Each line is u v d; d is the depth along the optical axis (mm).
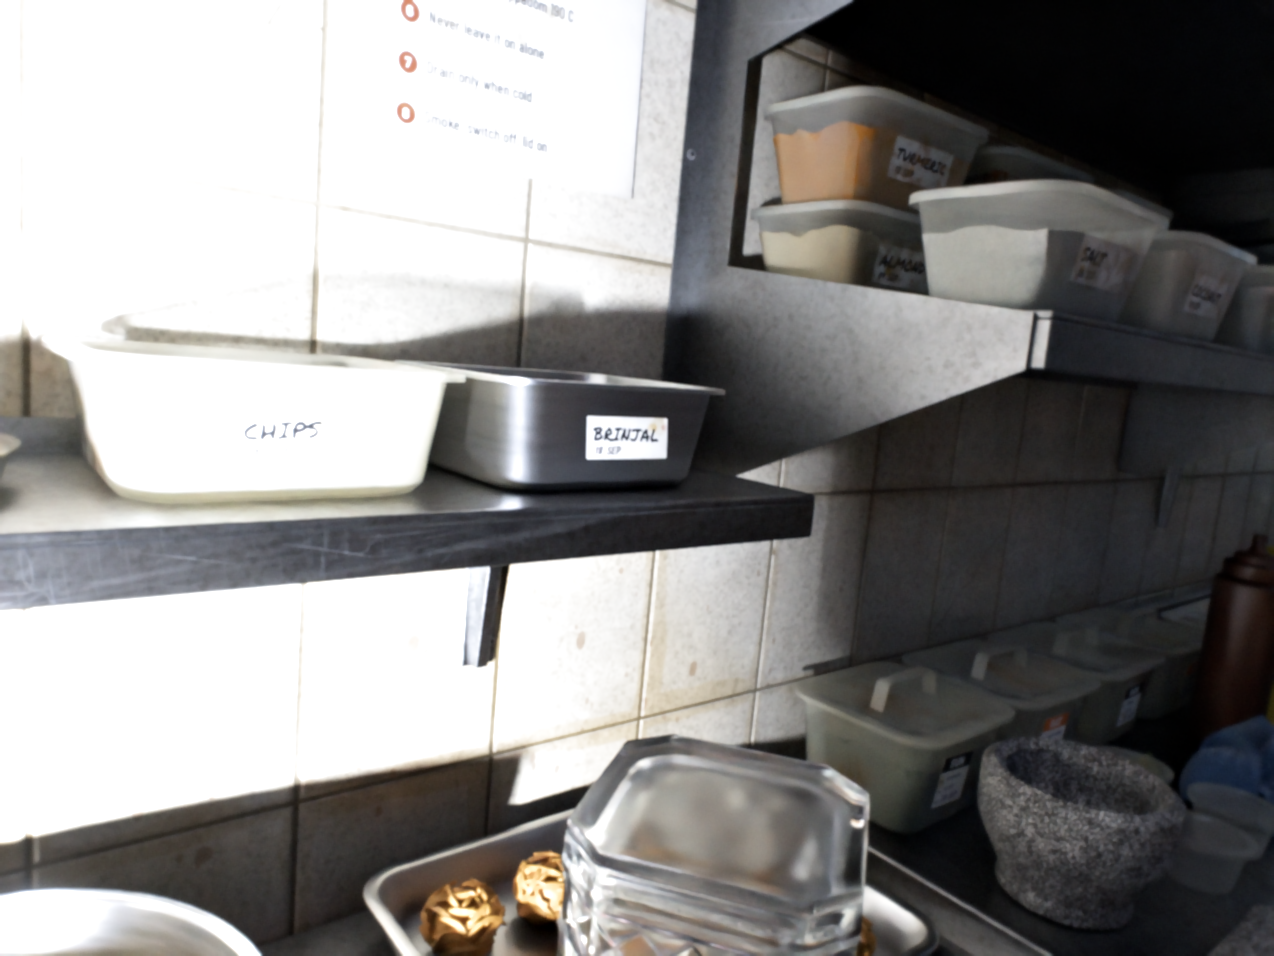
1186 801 921
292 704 597
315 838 623
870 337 606
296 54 532
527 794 735
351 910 650
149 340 508
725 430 719
